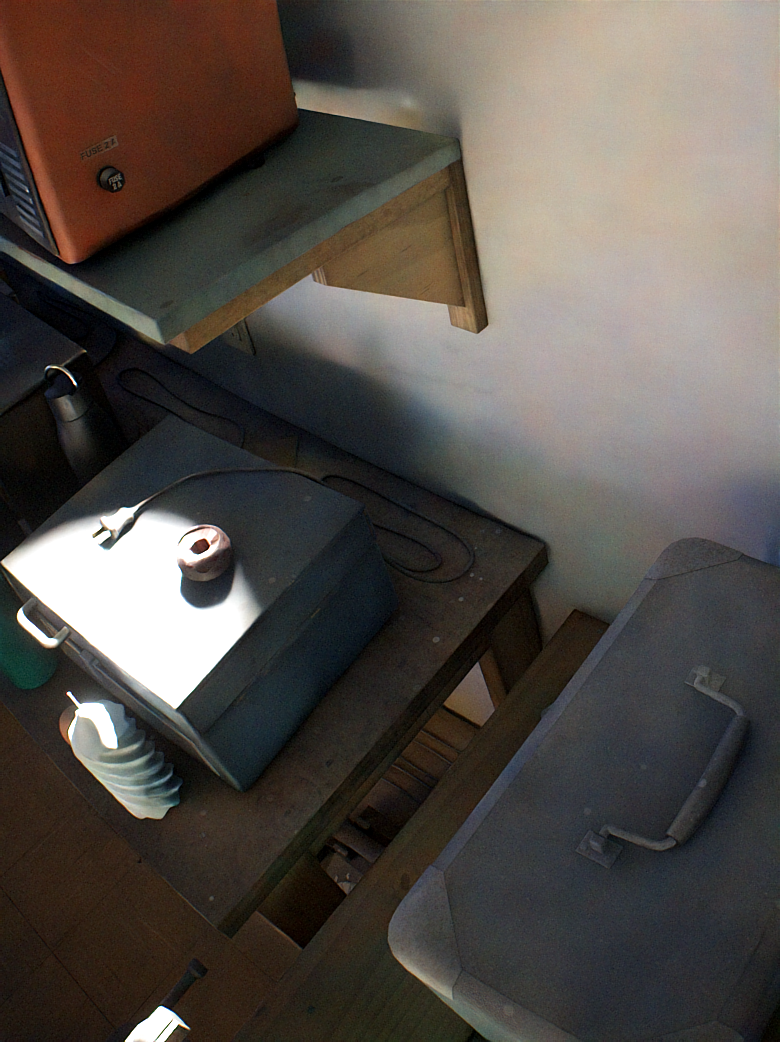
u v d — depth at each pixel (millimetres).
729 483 821
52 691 782
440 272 788
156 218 569
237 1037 596
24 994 1125
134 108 525
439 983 439
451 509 1058
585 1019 420
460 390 948
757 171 632
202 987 1162
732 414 771
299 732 788
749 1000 436
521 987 435
